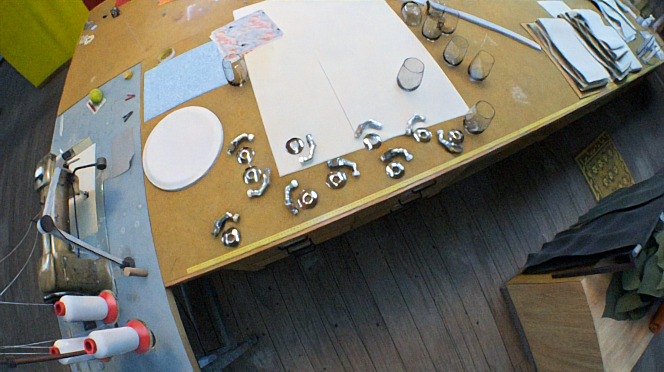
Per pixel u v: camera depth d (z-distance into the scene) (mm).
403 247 1539
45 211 413
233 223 757
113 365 581
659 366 1004
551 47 1031
